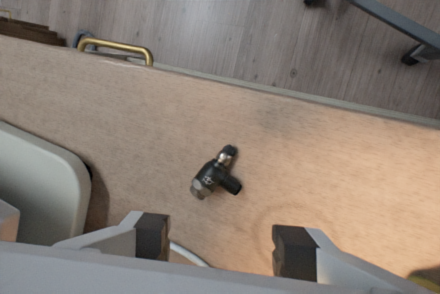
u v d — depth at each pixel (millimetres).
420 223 160
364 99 898
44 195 227
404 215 163
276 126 184
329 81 930
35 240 235
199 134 204
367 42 882
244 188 196
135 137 224
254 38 1006
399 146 161
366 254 172
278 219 189
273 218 190
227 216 202
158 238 82
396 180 163
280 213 188
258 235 195
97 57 233
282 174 185
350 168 170
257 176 191
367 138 166
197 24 1079
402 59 834
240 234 199
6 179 242
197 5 1072
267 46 992
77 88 242
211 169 187
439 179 156
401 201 163
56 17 1328
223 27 1043
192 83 203
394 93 868
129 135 226
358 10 883
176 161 213
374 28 872
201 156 205
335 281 68
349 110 171
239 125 193
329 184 175
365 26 880
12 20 1050
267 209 191
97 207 245
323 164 176
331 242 77
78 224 224
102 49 1248
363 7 714
